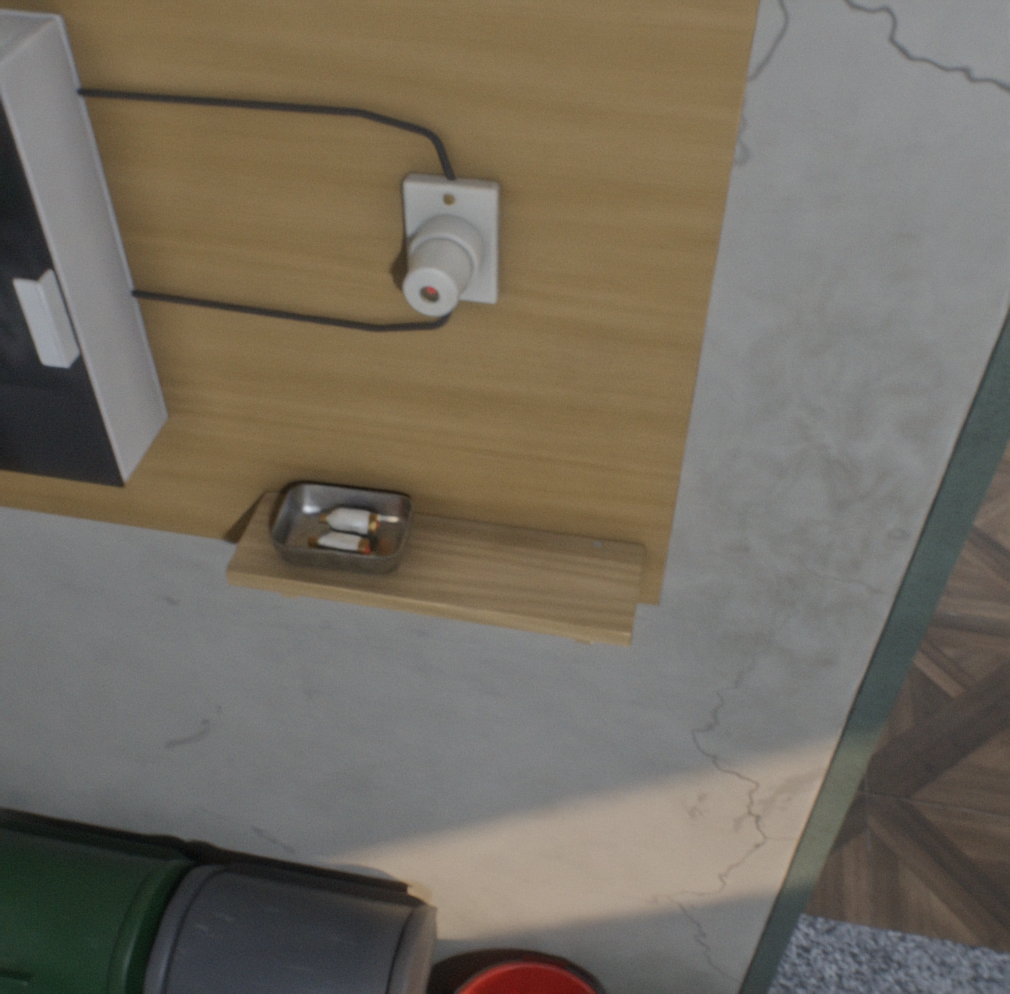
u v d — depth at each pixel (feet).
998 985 5.893
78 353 2.598
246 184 2.550
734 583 3.244
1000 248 2.374
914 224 2.374
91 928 4.437
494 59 2.237
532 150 2.358
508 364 2.767
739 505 3.028
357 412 2.977
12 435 2.996
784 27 2.146
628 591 2.993
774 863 4.278
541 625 2.933
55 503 3.489
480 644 3.674
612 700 3.751
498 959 5.368
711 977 5.066
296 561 3.014
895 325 2.552
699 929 4.767
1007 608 7.764
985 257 2.395
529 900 4.879
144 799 4.906
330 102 2.369
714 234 2.414
